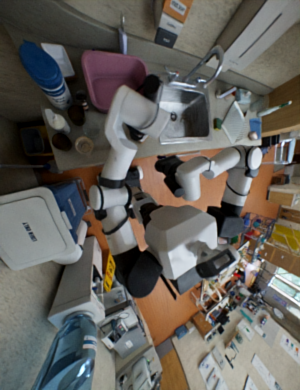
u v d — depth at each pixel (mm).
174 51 538
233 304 3806
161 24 369
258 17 413
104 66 464
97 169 1414
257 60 675
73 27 389
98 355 1048
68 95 432
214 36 503
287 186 3358
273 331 3198
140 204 809
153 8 373
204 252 304
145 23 419
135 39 455
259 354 2908
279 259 2528
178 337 3445
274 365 2793
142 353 1386
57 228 578
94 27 396
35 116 889
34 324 575
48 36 402
